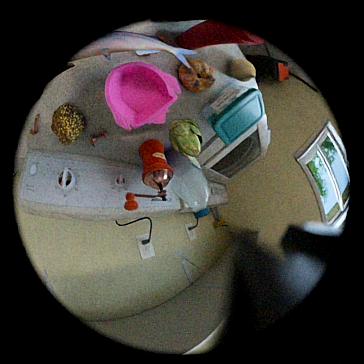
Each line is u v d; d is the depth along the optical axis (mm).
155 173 231
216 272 417
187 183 271
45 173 98
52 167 120
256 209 769
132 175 324
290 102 371
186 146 197
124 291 201
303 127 348
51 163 117
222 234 827
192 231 617
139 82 125
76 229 222
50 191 110
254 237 641
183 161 286
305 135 353
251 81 148
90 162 225
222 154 460
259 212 743
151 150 263
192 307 183
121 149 266
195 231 641
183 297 265
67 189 150
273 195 660
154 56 80
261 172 758
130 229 389
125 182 299
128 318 102
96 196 221
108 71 72
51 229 128
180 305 208
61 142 114
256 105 156
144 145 271
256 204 775
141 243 379
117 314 99
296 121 398
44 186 94
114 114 137
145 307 188
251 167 834
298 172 472
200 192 276
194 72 122
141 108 183
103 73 70
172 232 525
